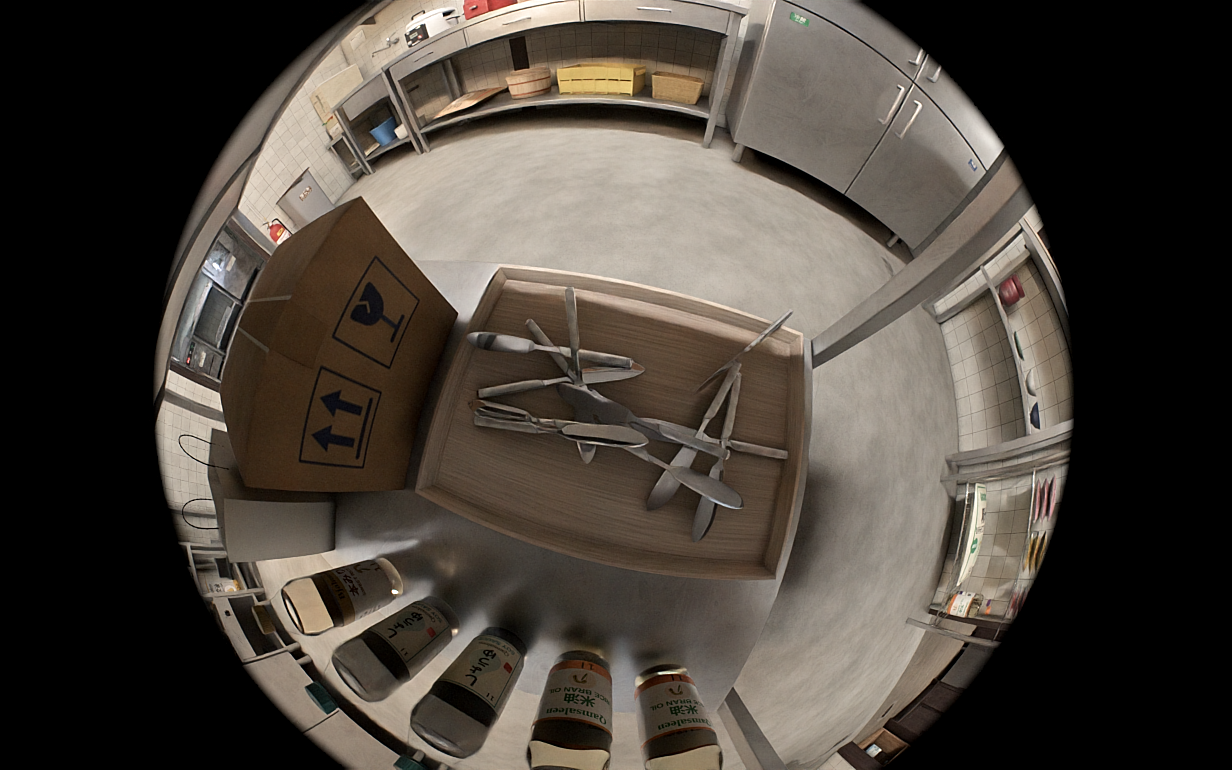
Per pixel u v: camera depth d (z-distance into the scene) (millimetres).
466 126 1094
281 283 104
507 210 718
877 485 485
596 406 241
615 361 259
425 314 299
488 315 284
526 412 244
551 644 248
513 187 761
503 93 904
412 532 284
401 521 287
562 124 966
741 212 733
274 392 94
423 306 290
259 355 81
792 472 229
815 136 504
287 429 110
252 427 68
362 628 333
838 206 843
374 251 179
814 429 532
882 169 429
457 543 285
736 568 208
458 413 253
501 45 521
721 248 673
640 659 243
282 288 101
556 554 288
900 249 823
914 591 343
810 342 372
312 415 143
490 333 249
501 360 270
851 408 547
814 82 275
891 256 777
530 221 697
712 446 230
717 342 278
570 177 771
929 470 481
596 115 1012
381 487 251
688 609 266
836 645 345
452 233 697
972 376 441
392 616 167
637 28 451
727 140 952
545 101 747
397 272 225
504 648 207
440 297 320
